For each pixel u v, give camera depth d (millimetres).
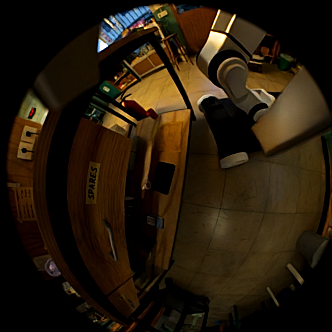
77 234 73
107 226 118
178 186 566
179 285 588
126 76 1270
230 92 187
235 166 574
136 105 716
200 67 164
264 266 278
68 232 58
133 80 1401
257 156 495
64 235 50
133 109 725
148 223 604
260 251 356
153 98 1028
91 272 66
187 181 719
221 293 359
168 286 521
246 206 504
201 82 735
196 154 708
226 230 542
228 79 135
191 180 707
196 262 585
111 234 113
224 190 594
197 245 615
